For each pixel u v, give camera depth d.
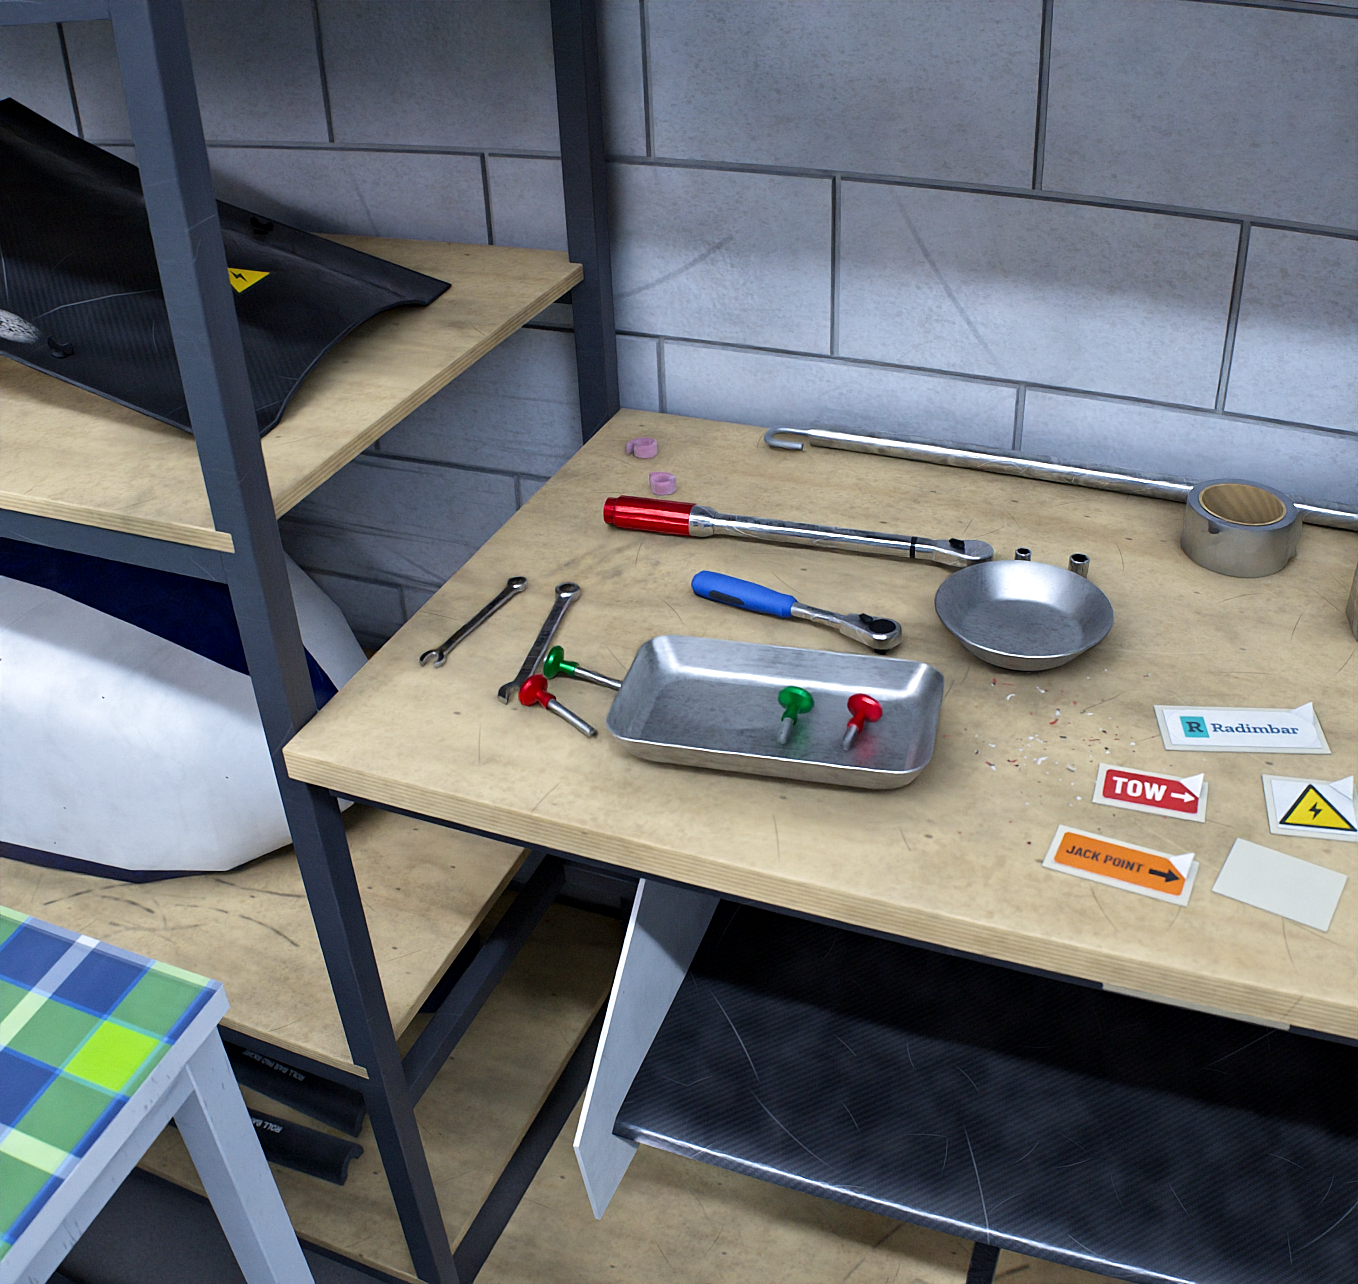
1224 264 1.277
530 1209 1.748
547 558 1.332
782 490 1.424
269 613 1.061
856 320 1.460
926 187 1.355
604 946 2.037
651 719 1.098
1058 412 1.426
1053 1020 1.299
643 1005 1.278
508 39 1.434
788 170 1.406
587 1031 2.033
